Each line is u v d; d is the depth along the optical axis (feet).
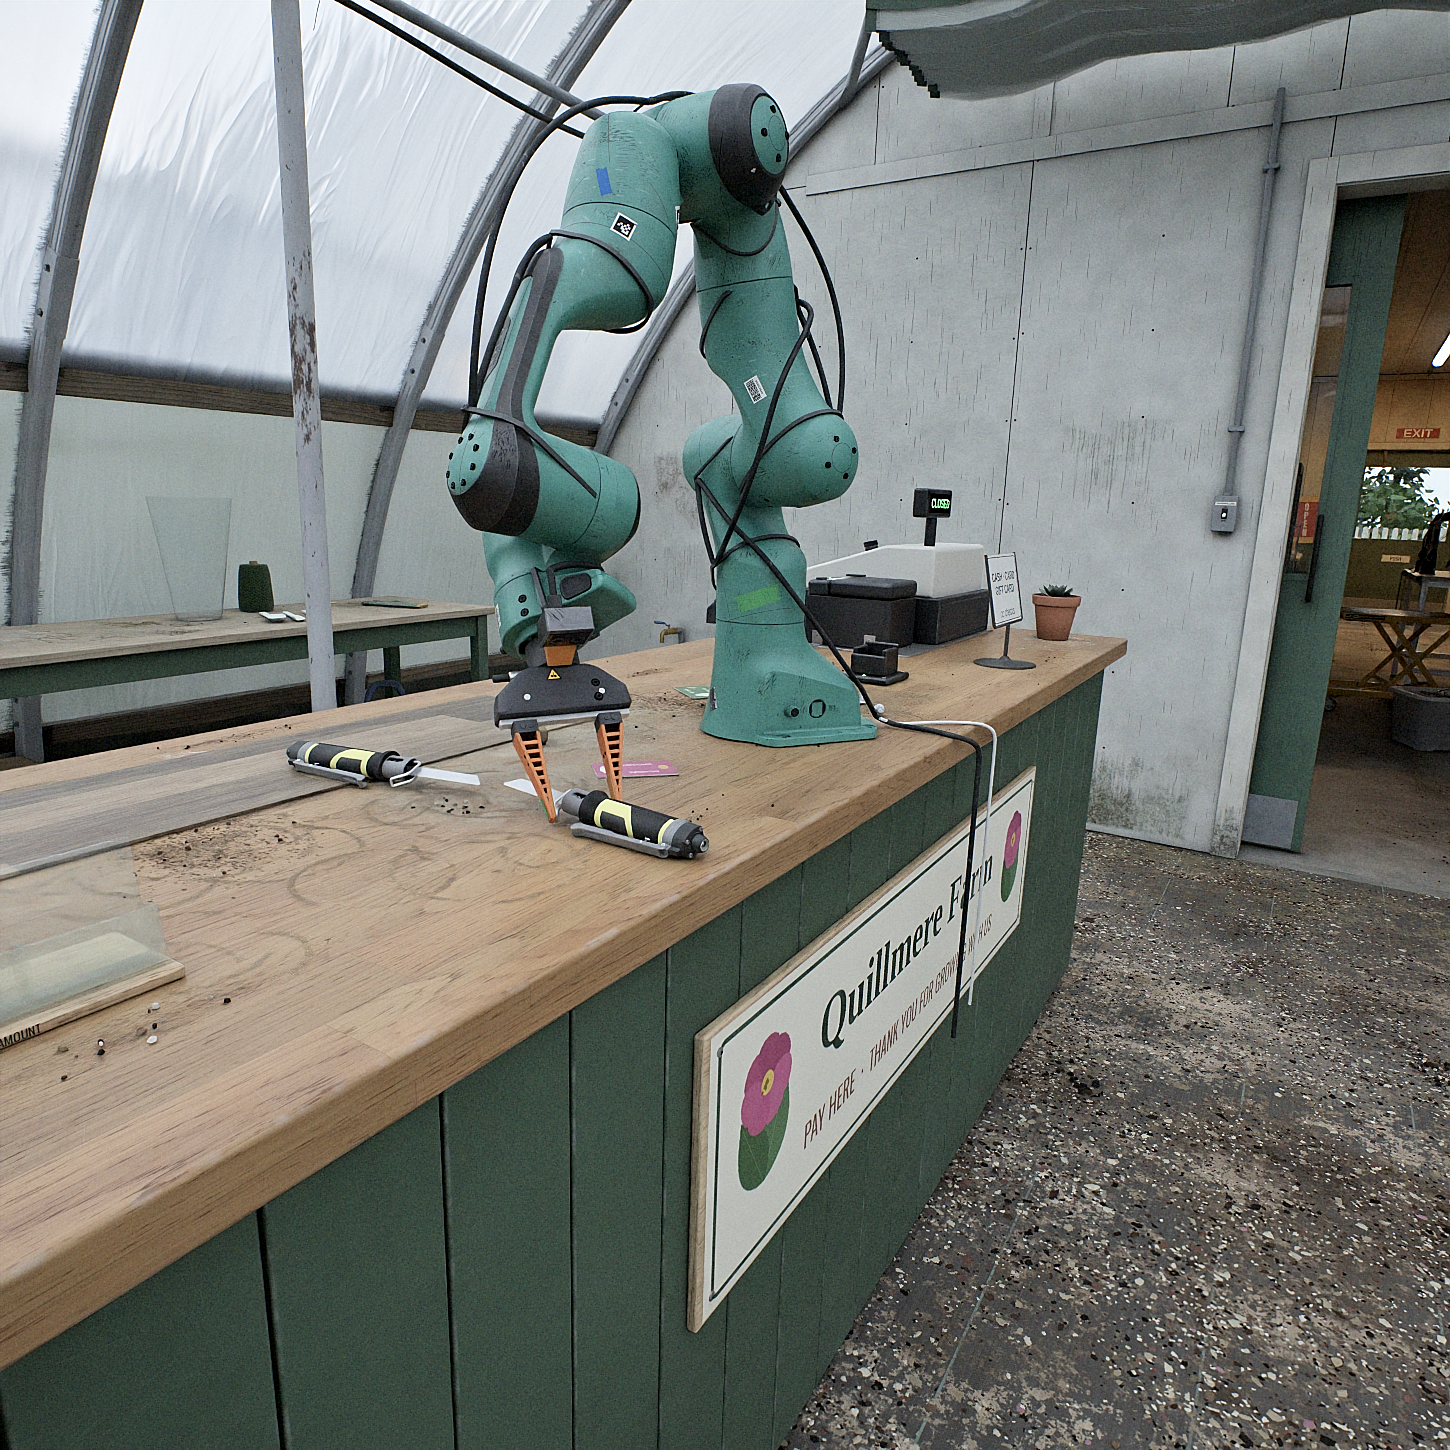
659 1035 2.585
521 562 2.969
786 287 3.480
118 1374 1.409
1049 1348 4.546
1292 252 9.939
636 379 14.382
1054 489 11.611
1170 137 10.319
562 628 2.706
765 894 3.006
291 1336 1.673
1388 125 9.341
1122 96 10.515
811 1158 3.547
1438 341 31.497
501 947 2.018
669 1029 2.627
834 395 12.906
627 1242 2.596
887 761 3.593
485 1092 2.020
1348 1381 4.394
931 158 11.685
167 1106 1.461
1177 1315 4.751
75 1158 1.339
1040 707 5.233
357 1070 1.570
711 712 3.919
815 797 3.123
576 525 2.817
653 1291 2.757
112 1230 1.238
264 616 9.833
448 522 13.469
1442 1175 5.819
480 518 2.692
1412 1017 7.696
